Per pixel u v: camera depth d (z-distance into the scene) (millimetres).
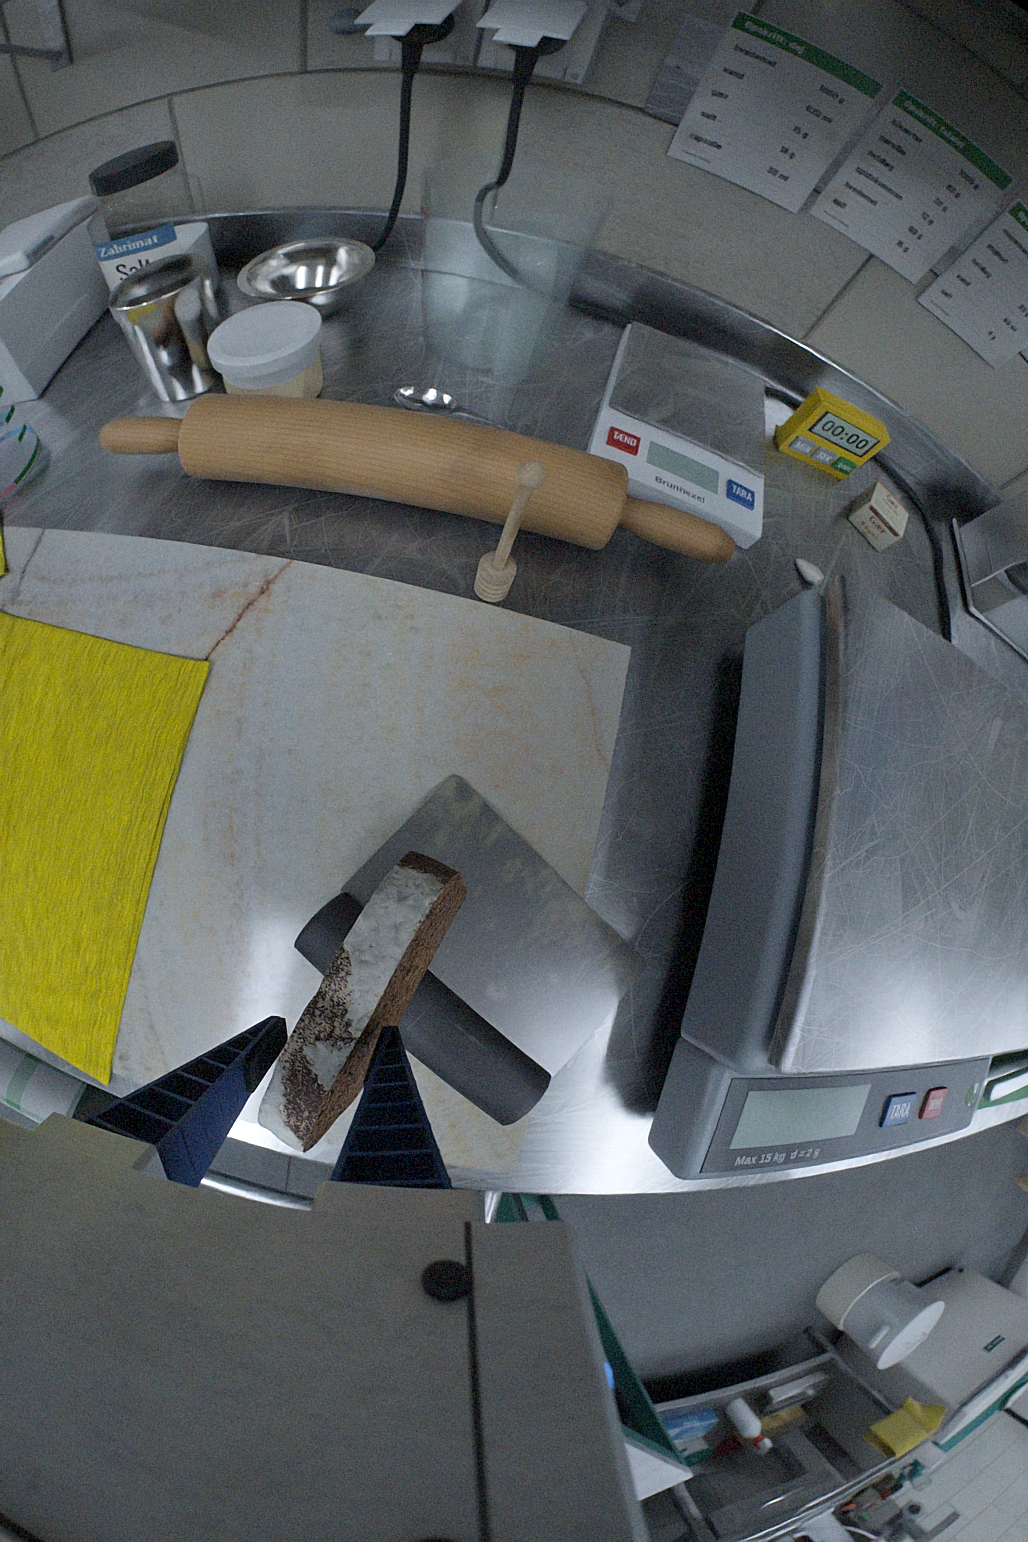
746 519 307
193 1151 85
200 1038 237
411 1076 120
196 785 251
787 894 215
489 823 272
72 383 256
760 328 307
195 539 265
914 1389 648
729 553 285
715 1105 219
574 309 337
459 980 255
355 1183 76
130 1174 53
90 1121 75
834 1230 1229
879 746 205
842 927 192
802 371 335
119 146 124
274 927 251
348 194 244
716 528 278
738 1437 814
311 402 231
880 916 196
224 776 255
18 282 150
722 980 240
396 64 113
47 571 243
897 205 141
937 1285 1198
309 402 231
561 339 328
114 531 256
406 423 236
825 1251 1216
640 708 299
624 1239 1119
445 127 178
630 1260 1113
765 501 339
